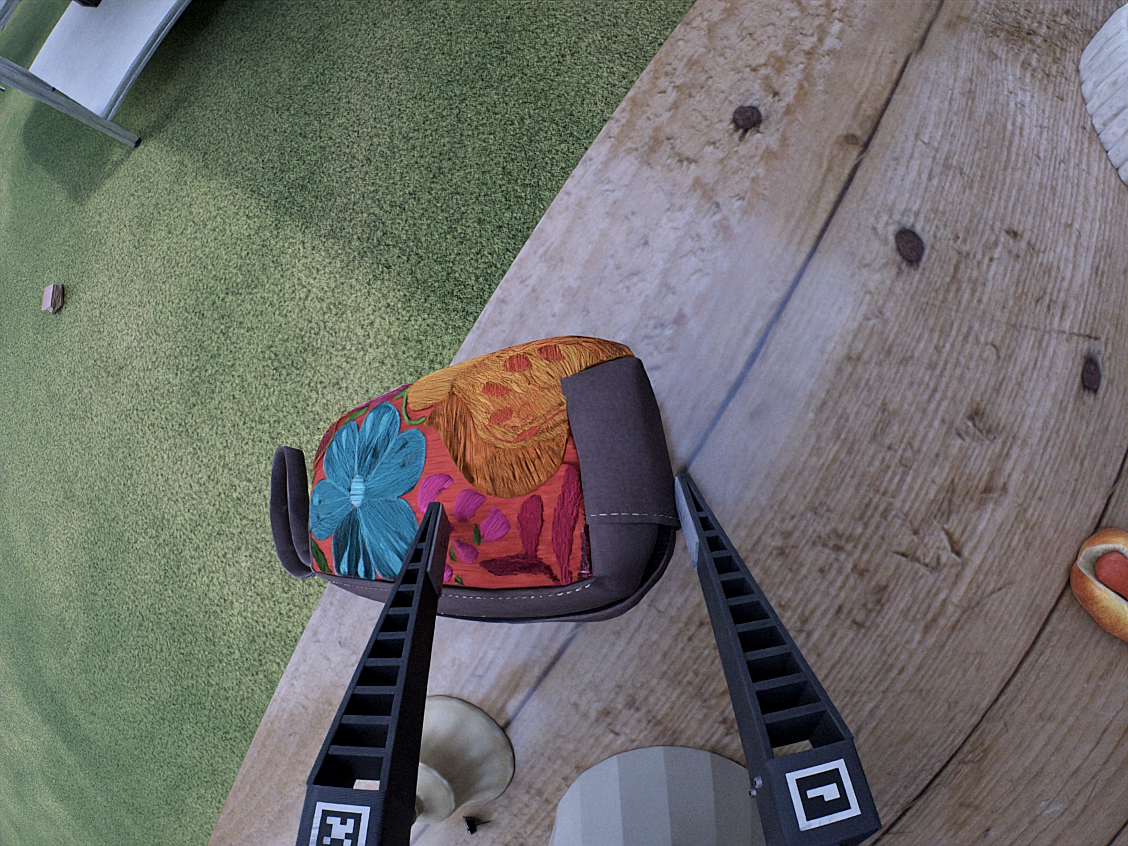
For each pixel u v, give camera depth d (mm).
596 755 284
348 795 97
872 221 265
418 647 139
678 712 275
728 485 277
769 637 129
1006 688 229
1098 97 205
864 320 264
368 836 89
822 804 84
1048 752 214
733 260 282
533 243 309
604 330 297
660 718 277
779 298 276
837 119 271
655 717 278
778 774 92
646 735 278
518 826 292
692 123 291
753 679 124
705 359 284
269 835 338
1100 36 189
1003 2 239
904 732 243
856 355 265
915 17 258
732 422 279
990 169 246
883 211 263
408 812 106
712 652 274
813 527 266
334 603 328
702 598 277
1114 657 208
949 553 246
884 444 259
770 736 108
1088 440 226
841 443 265
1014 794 217
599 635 288
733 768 258
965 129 250
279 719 336
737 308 281
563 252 305
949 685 239
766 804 94
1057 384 233
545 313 305
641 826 214
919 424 255
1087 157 226
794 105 277
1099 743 202
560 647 293
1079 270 230
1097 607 189
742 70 285
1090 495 223
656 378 289
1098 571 188
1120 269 220
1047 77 232
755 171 281
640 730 279
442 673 308
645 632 283
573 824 241
